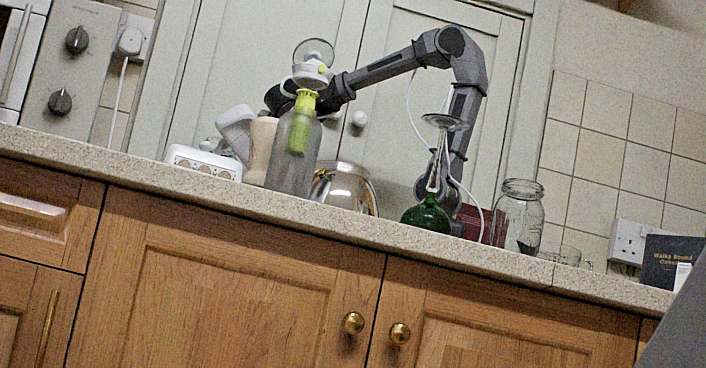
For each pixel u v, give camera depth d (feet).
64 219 6.318
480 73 7.726
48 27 6.953
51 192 6.301
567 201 9.028
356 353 6.524
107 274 6.294
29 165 6.299
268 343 6.429
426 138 8.925
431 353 6.637
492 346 6.721
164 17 8.540
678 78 9.468
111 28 7.038
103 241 6.319
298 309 6.499
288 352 6.445
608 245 9.039
